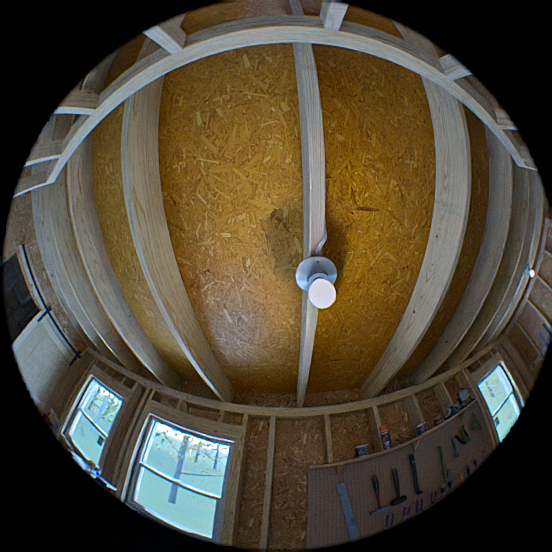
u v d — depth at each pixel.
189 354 0.726
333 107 0.371
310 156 0.330
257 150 0.469
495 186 0.292
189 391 1.209
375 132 0.398
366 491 0.294
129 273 0.731
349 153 0.454
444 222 0.448
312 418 0.998
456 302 0.737
